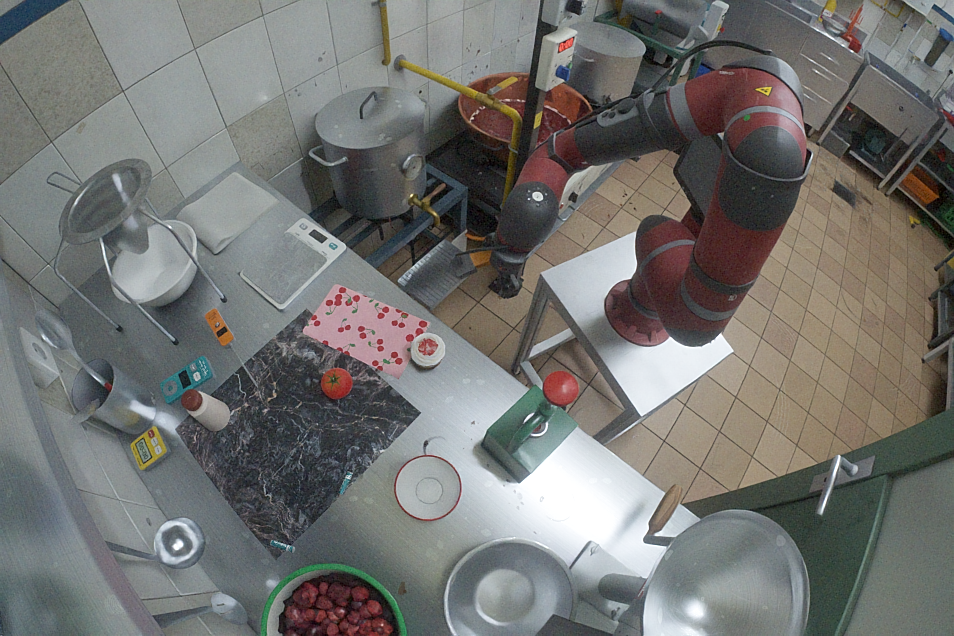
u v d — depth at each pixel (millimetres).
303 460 729
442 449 752
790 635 297
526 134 1223
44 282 806
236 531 656
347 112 1146
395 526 681
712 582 393
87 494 479
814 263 2151
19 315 628
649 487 719
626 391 1015
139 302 770
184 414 759
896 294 2069
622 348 1074
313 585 570
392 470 730
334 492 704
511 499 710
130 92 752
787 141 366
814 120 2710
